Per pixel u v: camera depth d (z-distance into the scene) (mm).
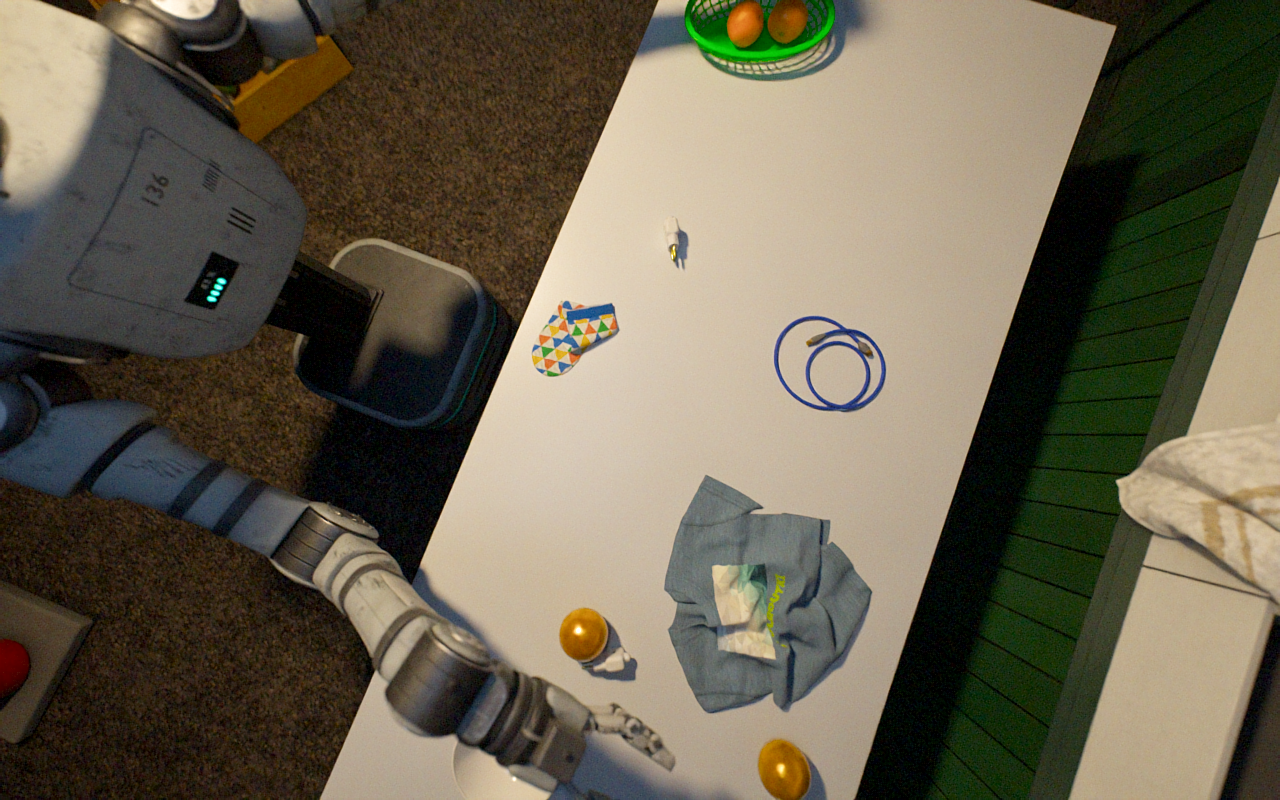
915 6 801
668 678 707
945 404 739
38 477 476
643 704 704
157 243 501
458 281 1231
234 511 544
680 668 708
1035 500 1012
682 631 707
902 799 1026
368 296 1198
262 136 1545
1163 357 887
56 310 458
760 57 747
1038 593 922
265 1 515
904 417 738
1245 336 524
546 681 438
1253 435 456
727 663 705
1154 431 575
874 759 1147
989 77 788
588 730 426
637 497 732
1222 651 439
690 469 735
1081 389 1017
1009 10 798
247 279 616
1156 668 478
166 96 482
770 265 763
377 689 710
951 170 774
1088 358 1032
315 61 1471
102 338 508
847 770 692
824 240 766
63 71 423
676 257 766
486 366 1364
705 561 719
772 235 768
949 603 1116
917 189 772
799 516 716
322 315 1059
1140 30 1330
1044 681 848
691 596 705
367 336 1220
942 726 1002
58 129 418
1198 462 472
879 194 772
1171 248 964
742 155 781
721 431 740
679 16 805
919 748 1035
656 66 797
